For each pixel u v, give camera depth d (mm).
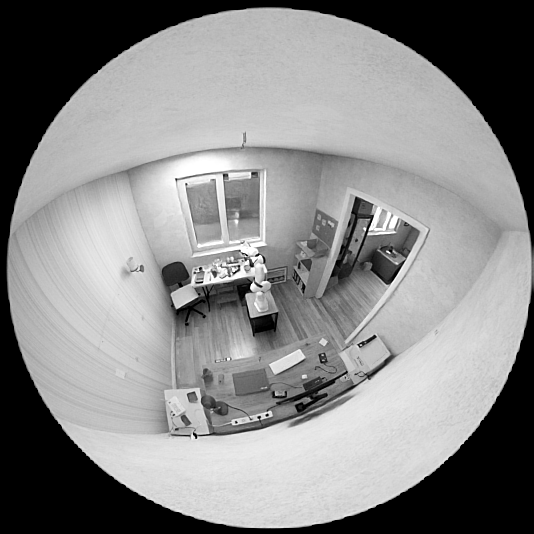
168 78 65
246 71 95
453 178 261
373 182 1274
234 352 2090
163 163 1328
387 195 1165
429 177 564
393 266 3105
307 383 1173
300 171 1960
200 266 2433
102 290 818
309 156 1833
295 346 1507
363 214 2351
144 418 651
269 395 1108
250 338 2290
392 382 517
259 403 1044
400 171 924
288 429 618
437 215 721
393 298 1324
